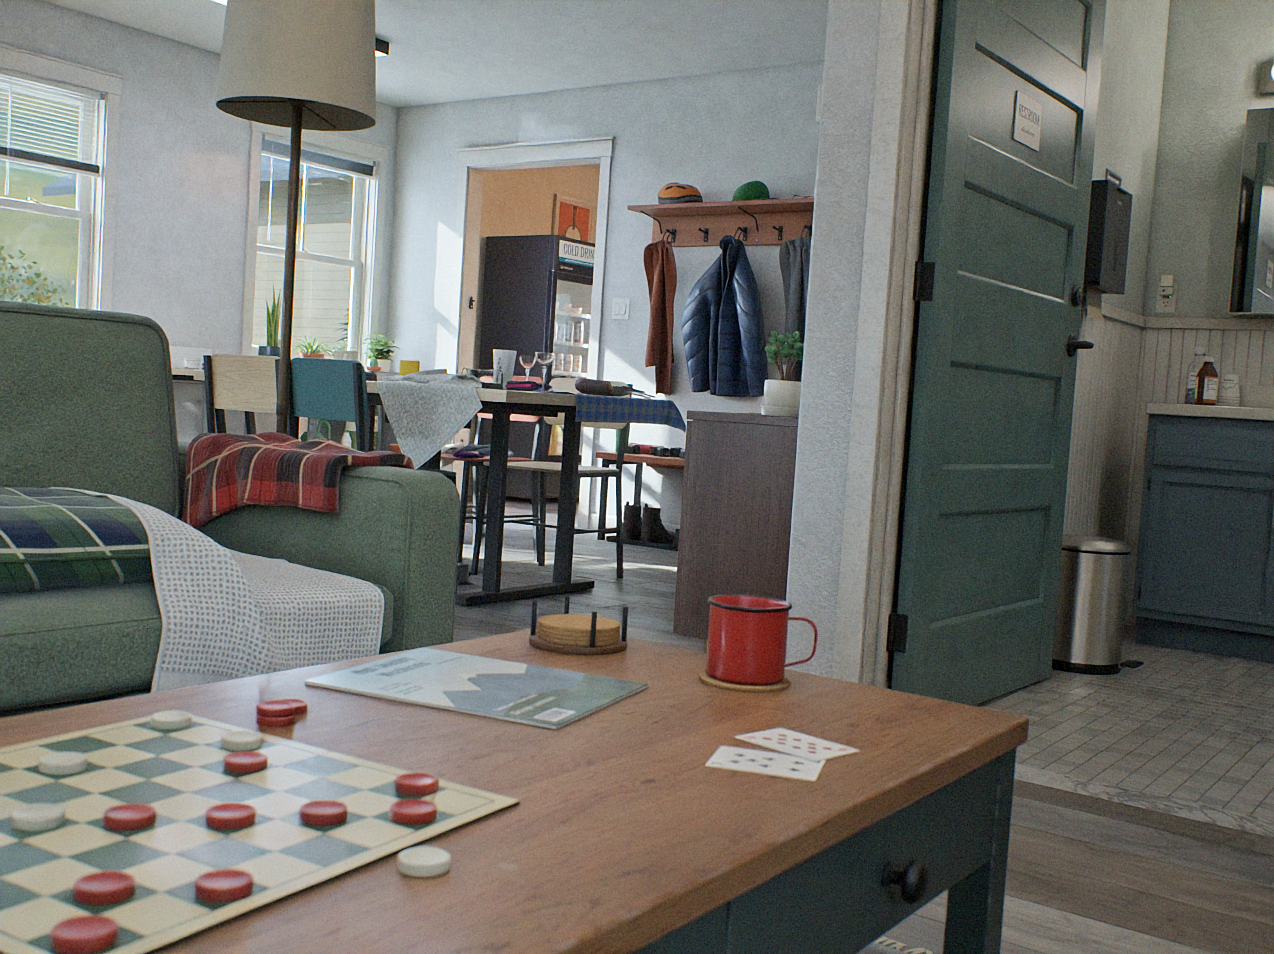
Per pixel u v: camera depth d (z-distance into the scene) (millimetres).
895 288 2863
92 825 802
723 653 1320
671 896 762
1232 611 4271
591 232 9637
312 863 763
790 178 6426
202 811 840
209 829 808
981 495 3244
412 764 984
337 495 2129
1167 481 4388
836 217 2933
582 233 9562
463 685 1237
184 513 2357
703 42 6118
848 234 2916
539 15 5850
